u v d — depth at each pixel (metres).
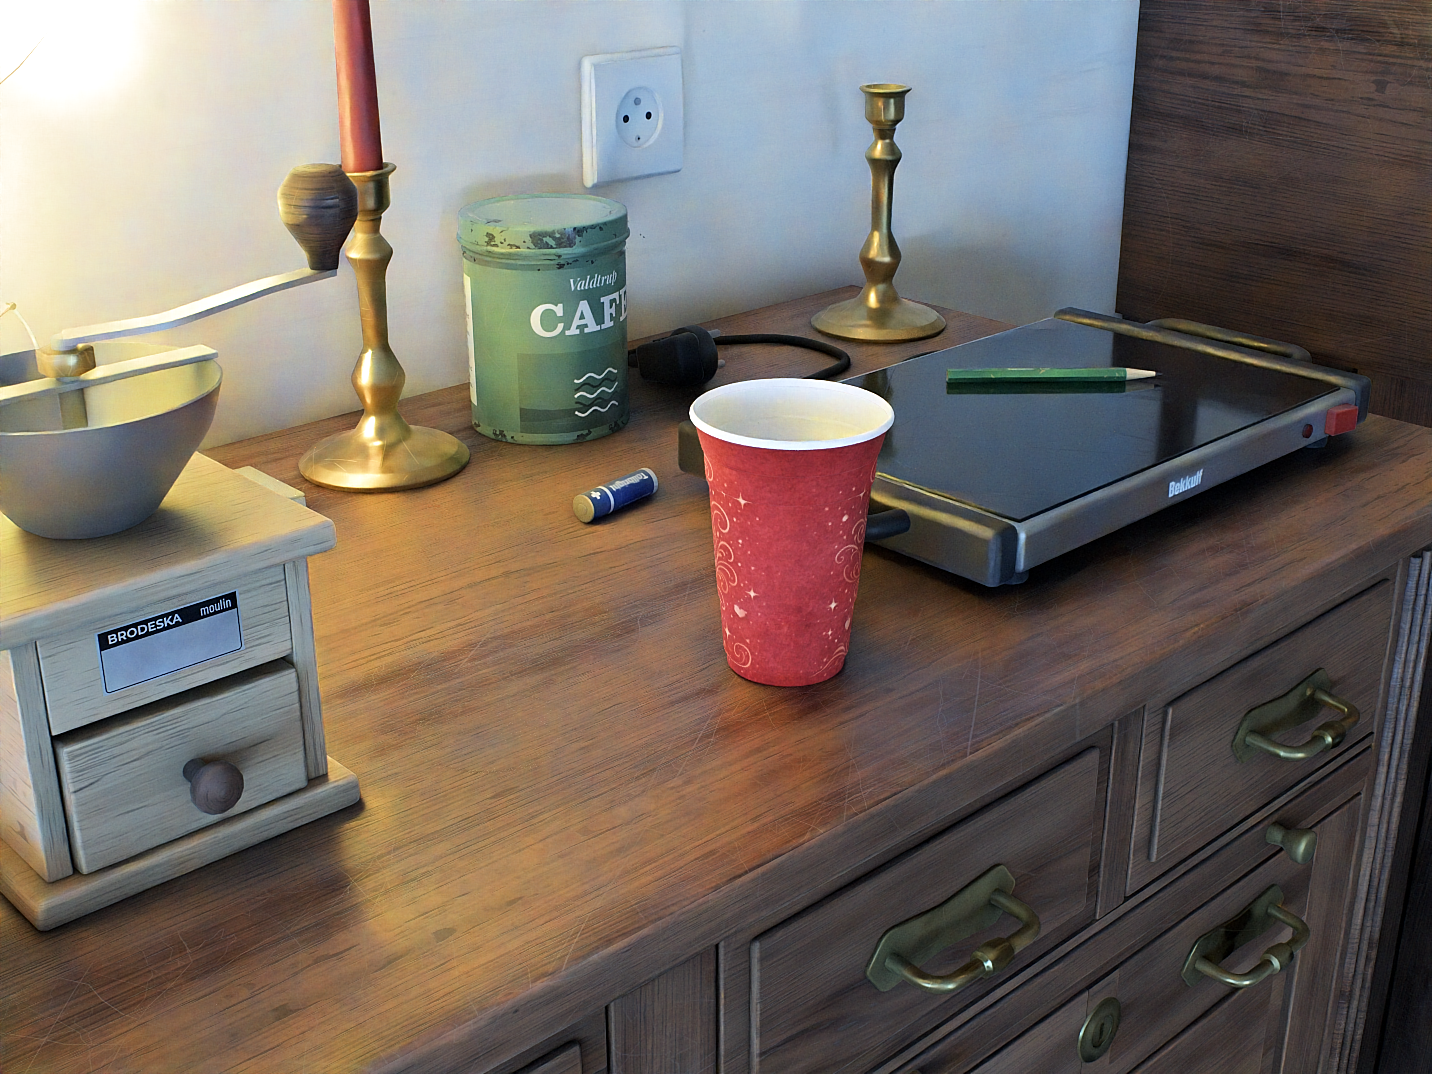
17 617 0.521
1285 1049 1.035
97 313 0.927
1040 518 0.795
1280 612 0.807
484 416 0.993
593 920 0.564
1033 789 0.747
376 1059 0.501
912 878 0.701
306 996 0.527
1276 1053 1.040
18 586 0.539
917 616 0.775
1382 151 1.356
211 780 0.564
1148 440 0.887
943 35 1.323
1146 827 0.835
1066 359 1.018
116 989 0.530
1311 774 0.952
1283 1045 1.034
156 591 0.550
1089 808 0.784
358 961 0.543
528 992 0.532
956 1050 0.767
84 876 0.565
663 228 1.184
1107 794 0.802
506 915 0.566
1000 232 1.436
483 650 0.745
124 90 0.903
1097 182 1.510
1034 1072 0.826
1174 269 1.521
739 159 1.214
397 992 0.529
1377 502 0.899
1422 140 1.331
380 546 0.850
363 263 0.906
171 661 0.569
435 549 0.846
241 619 0.583
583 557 0.837
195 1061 0.499
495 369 0.974
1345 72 1.361
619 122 1.122
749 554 0.688
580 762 0.657
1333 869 1.008
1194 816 0.858
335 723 0.685
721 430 0.717
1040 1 1.390
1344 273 1.406
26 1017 0.517
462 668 0.729
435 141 1.041
